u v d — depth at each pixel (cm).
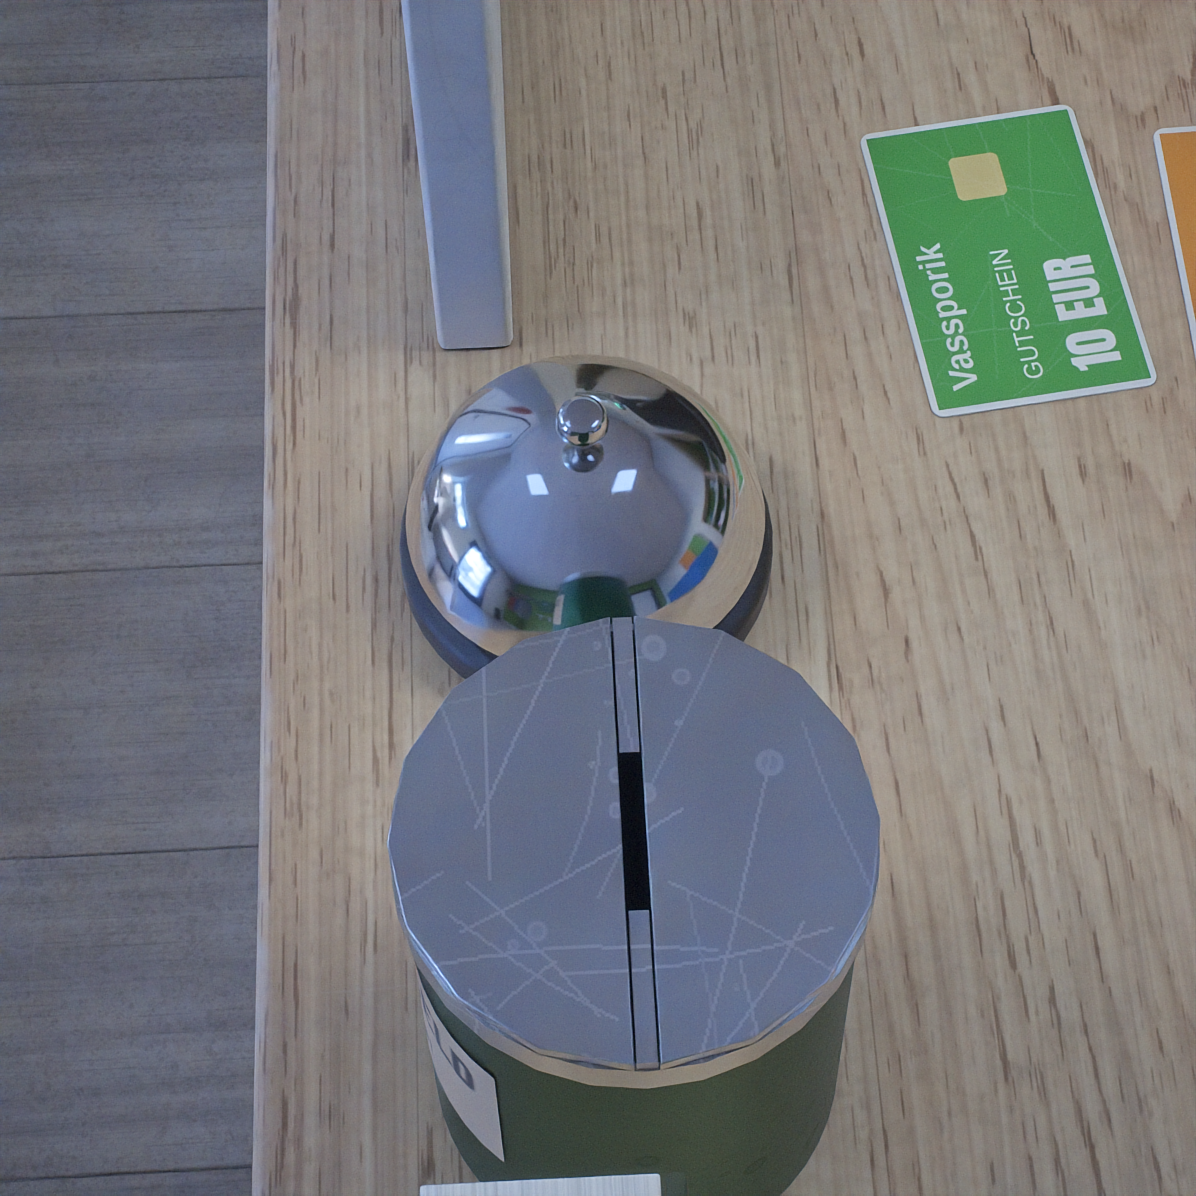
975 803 64.7
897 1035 62.0
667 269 72.0
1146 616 67.0
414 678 66.4
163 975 161.9
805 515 68.4
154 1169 156.5
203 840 166.0
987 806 64.6
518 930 51.6
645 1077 50.8
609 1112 52.9
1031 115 74.1
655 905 51.8
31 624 173.1
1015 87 74.6
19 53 194.6
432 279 68.5
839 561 67.8
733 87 74.8
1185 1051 61.8
